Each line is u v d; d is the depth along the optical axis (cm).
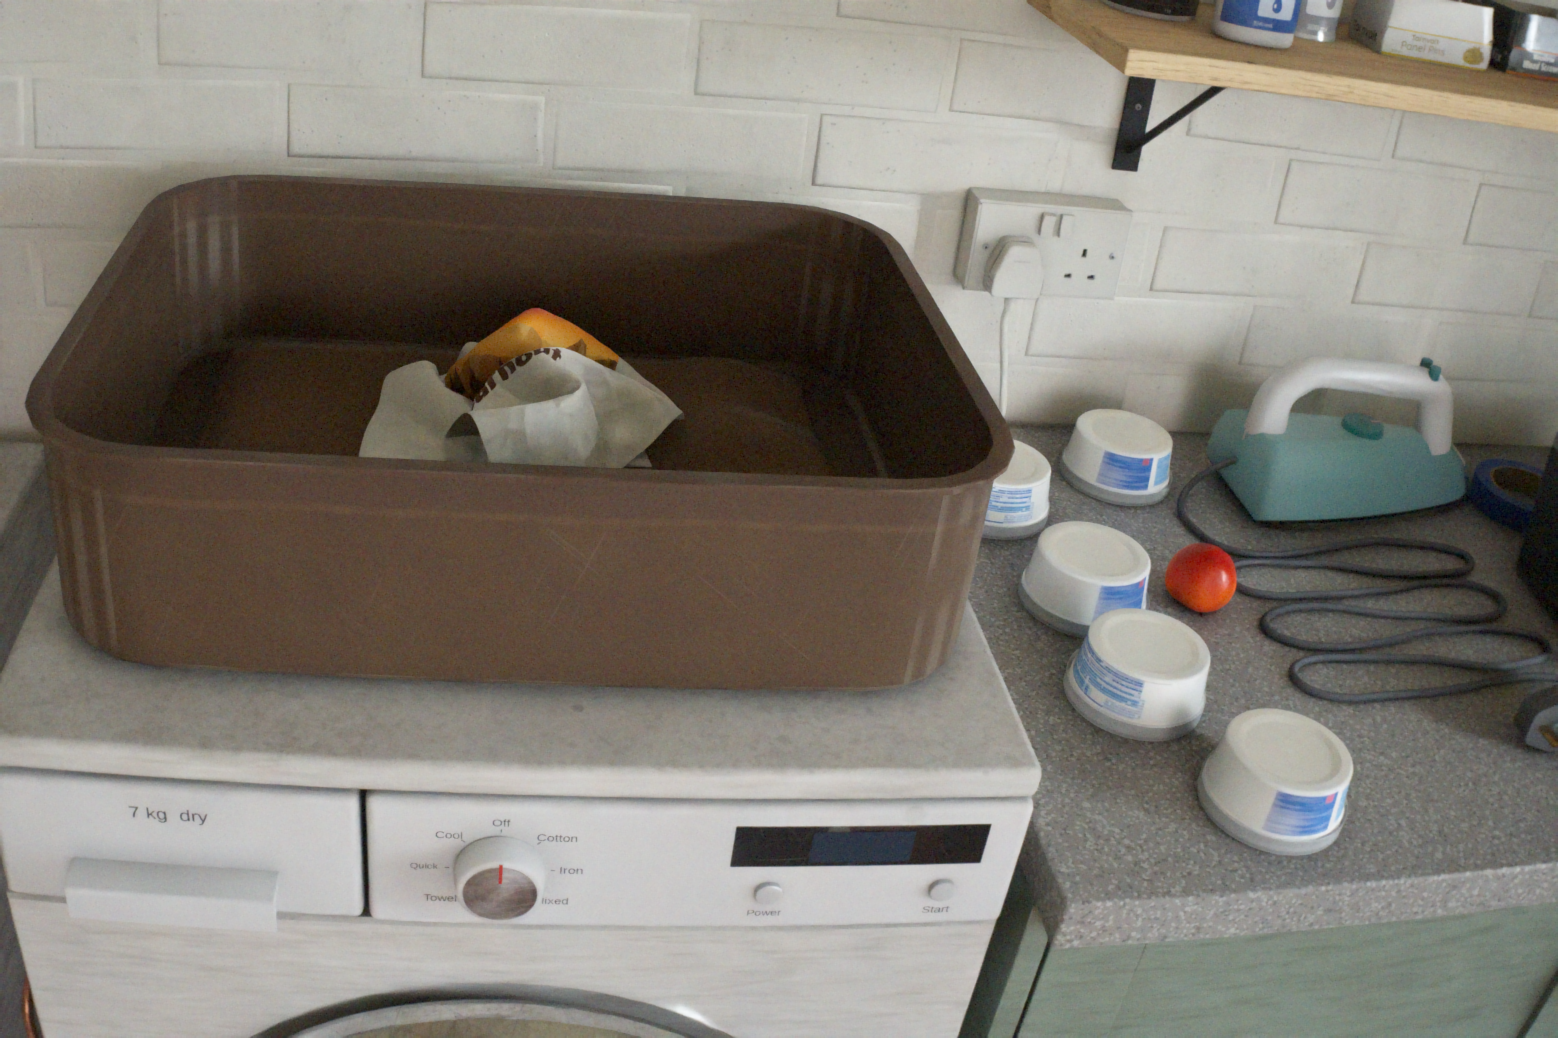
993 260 128.5
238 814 78.5
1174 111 129.1
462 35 120.9
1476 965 100.4
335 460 76.3
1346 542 125.1
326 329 119.1
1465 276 138.9
